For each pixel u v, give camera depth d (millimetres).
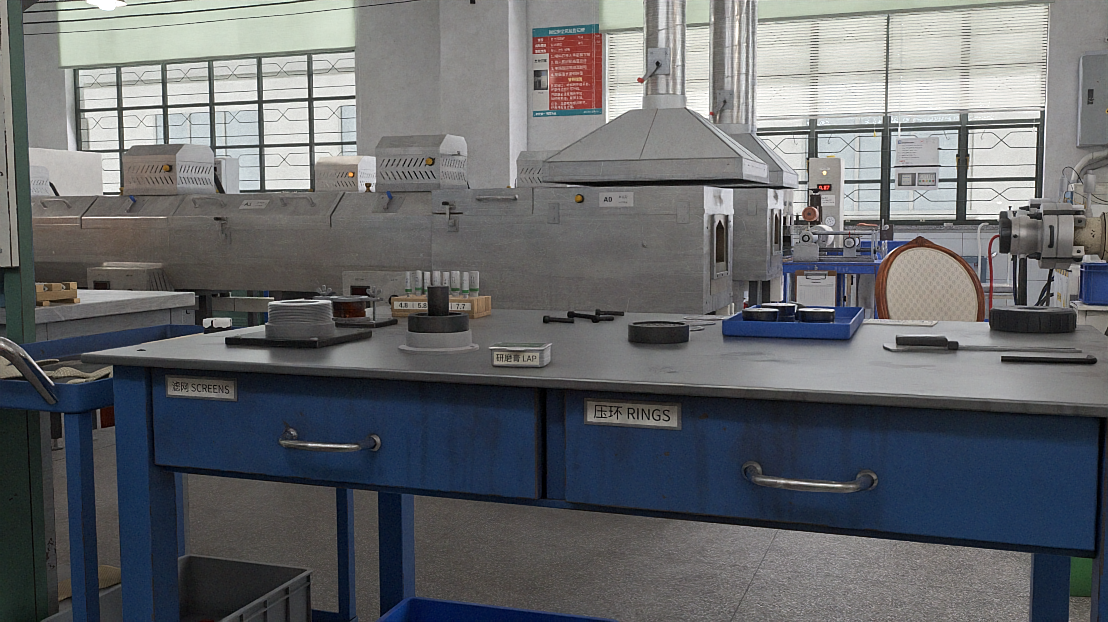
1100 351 1276
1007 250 3406
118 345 2055
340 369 1176
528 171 5447
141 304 2252
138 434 1311
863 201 7954
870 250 5981
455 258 3824
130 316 2251
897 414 1007
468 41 8430
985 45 7527
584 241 3652
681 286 3548
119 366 1313
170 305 2337
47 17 10325
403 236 3939
